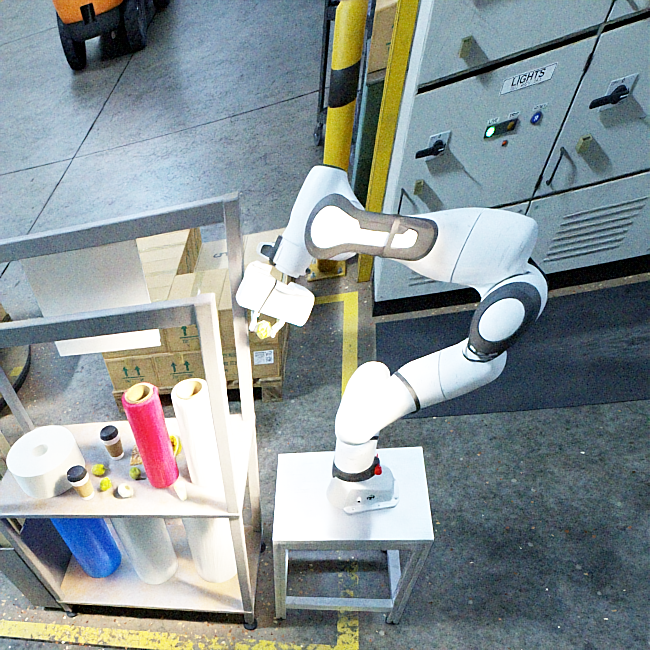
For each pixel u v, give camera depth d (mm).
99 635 2090
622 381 2147
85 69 7127
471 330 950
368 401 1138
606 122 2041
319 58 5080
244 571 1585
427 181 2243
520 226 877
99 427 1679
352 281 3030
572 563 1780
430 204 2307
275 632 1908
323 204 948
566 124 2056
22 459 1522
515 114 2048
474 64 1960
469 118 2072
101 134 5624
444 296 2650
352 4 2265
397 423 2333
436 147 2121
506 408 2220
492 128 2079
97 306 1324
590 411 2110
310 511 1500
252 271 1117
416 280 2572
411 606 1834
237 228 1076
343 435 1183
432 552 1932
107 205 4577
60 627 2160
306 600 1795
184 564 2009
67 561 2180
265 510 2240
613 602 1679
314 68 4986
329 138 2617
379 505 1443
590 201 2232
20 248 1207
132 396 1248
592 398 2138
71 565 2150
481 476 2065
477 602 1784
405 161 2200
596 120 2040
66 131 5974
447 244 919
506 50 1926
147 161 4892
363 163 2822
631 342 2247
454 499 2037
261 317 2245
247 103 4997
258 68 5405
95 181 4954
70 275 1266
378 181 2595
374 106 2639
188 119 5192
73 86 6854
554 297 2517
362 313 2841
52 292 1315
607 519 1839
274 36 5770
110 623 2109
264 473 2361
